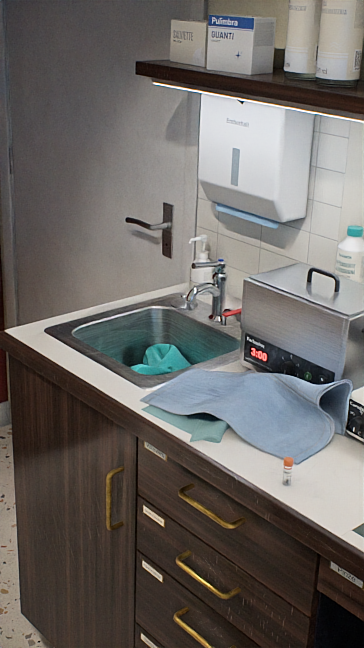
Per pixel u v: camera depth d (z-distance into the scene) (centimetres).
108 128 245.1
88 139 253.8
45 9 255.3
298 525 131.5
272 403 162.1
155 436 155.4
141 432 158.6
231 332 196.8
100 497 179.5
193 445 150.1
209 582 156.5
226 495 146.8
